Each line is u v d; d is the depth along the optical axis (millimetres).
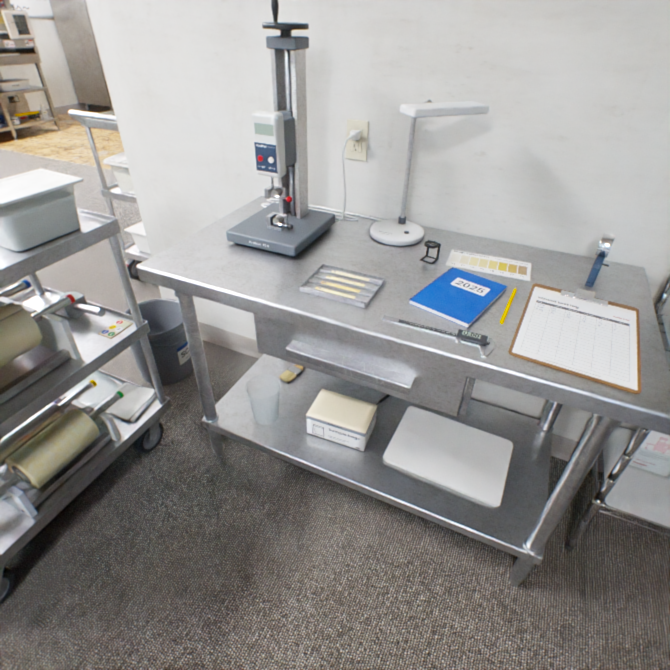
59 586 1246
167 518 1417
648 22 932
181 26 1372
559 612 1215
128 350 2103
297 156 1183
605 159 1093
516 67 1069
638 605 1233
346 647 1139
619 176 1099
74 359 1249
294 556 1326
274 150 1086
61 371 1208
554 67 1038
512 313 975
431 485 1304
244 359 2064
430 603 1228
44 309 1216
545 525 1071
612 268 1157
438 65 1136
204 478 1540
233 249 1208
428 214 1360
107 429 1423
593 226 1184
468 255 1199
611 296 1041
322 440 1433
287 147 1131
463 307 971
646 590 1266
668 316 1192
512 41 1045
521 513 1236
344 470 1341
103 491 1492
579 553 1349
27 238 1040
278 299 1004
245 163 1541
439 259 1181
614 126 1050
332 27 1193
